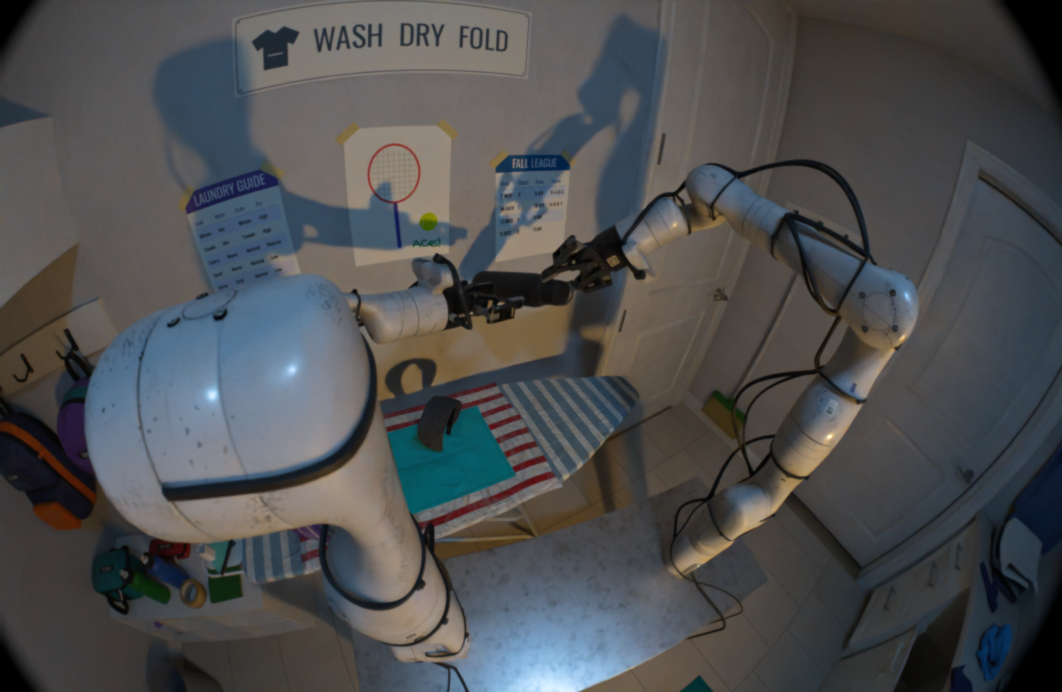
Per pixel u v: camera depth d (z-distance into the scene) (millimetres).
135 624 426
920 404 799
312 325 79
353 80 463
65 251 235
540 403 970
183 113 318
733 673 810
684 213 479
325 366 79
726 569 611
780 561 1215
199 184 413
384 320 405
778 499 425
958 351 600
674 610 548
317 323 81
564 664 469
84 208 257
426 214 704
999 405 382
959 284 558
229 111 372
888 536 896
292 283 86
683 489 809
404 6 405
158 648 471
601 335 1278
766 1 623
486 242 821
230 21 264
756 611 1029
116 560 446
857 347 293
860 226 232
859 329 248
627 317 1294
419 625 183
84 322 339
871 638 557
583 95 684
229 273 542
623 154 840
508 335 1045
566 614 559
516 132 680
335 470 77
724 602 544
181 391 58
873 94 608
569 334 1182
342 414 82
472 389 998
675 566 602
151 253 412
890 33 368
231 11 251
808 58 787
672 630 510
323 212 589
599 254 550
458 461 792
